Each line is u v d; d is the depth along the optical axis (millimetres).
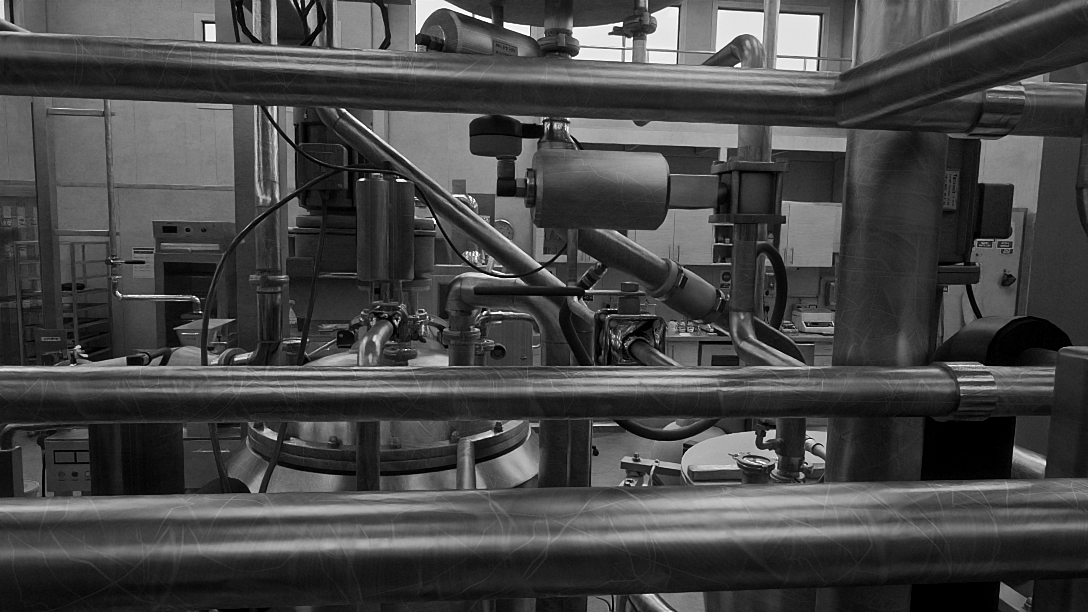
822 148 10205
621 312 551
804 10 11204
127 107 9555
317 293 6873
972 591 524
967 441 515
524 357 3336
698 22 11056
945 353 520
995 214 1308
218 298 5979
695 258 6914
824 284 7427
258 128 1194
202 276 6014
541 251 6743
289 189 6736
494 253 1162
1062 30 222
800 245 7016
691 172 11303
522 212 7003
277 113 1229
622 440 6280
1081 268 1641
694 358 6648
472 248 3311
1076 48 222
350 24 9748
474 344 1485
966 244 1272
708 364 6740
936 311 1309
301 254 1400
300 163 1309
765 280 6948
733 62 574
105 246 6616
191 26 9532
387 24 971
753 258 544
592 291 544
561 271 7110
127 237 6629
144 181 9680
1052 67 238
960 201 1258
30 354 8225
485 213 6156
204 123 9683
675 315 7288
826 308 7158
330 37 1099
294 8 1654
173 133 9653
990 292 7643
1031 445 1780
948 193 1239
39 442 3424
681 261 6902
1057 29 223
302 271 1375
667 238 6862
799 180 11511
